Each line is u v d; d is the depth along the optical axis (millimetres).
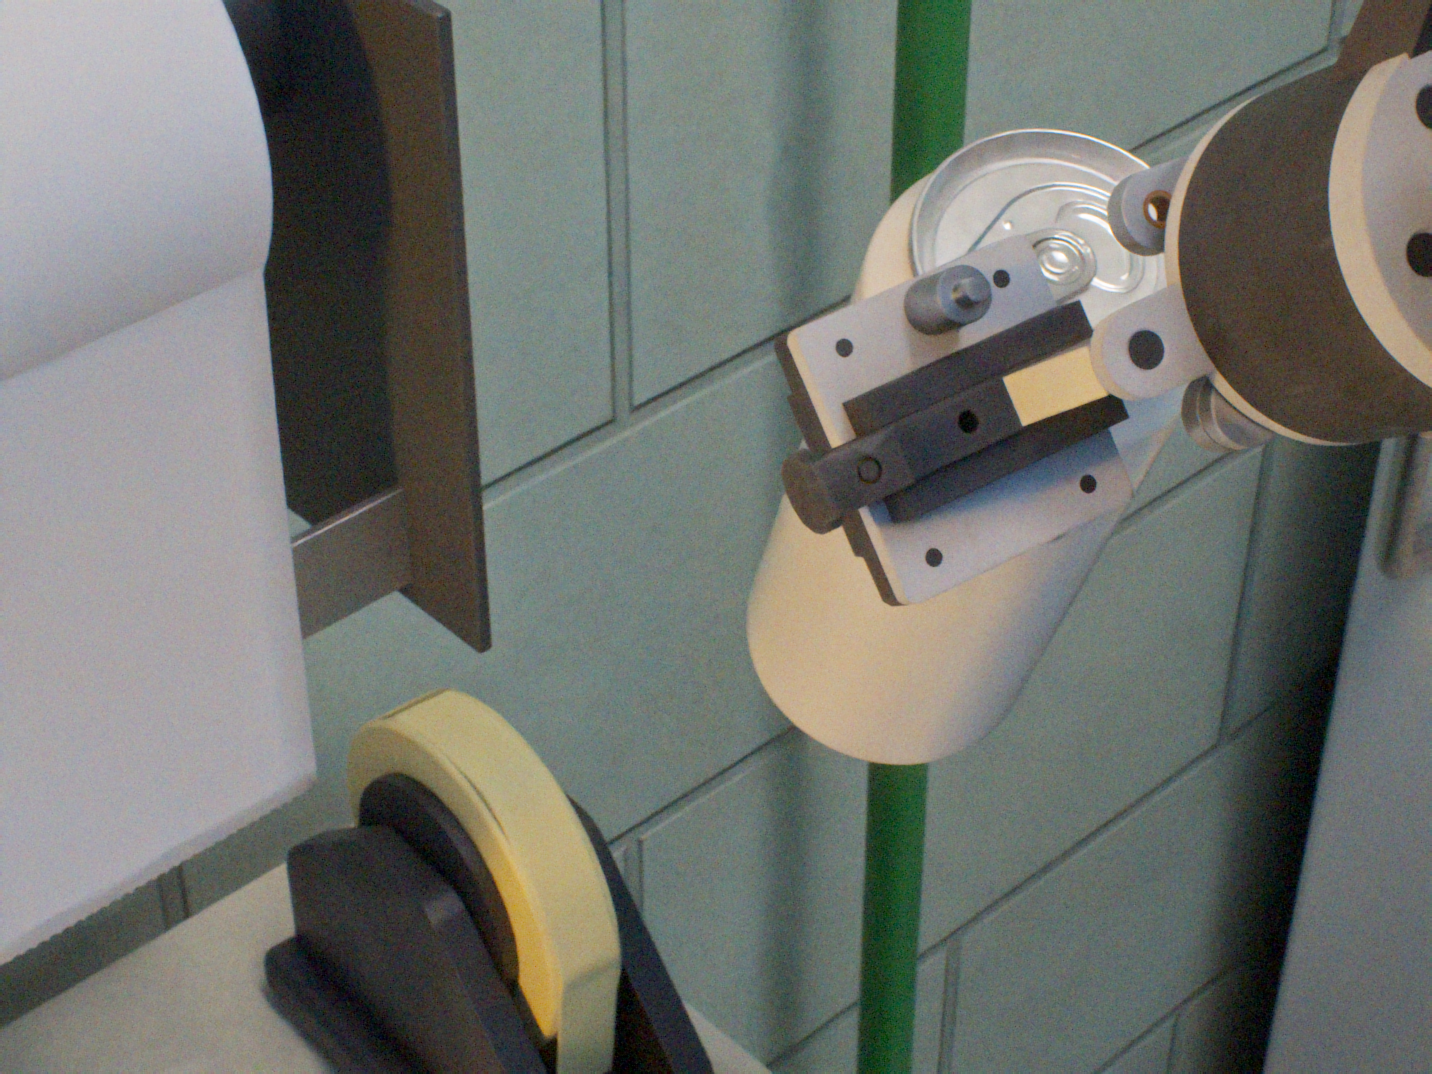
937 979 1314
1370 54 371
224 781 632
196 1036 839
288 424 658
